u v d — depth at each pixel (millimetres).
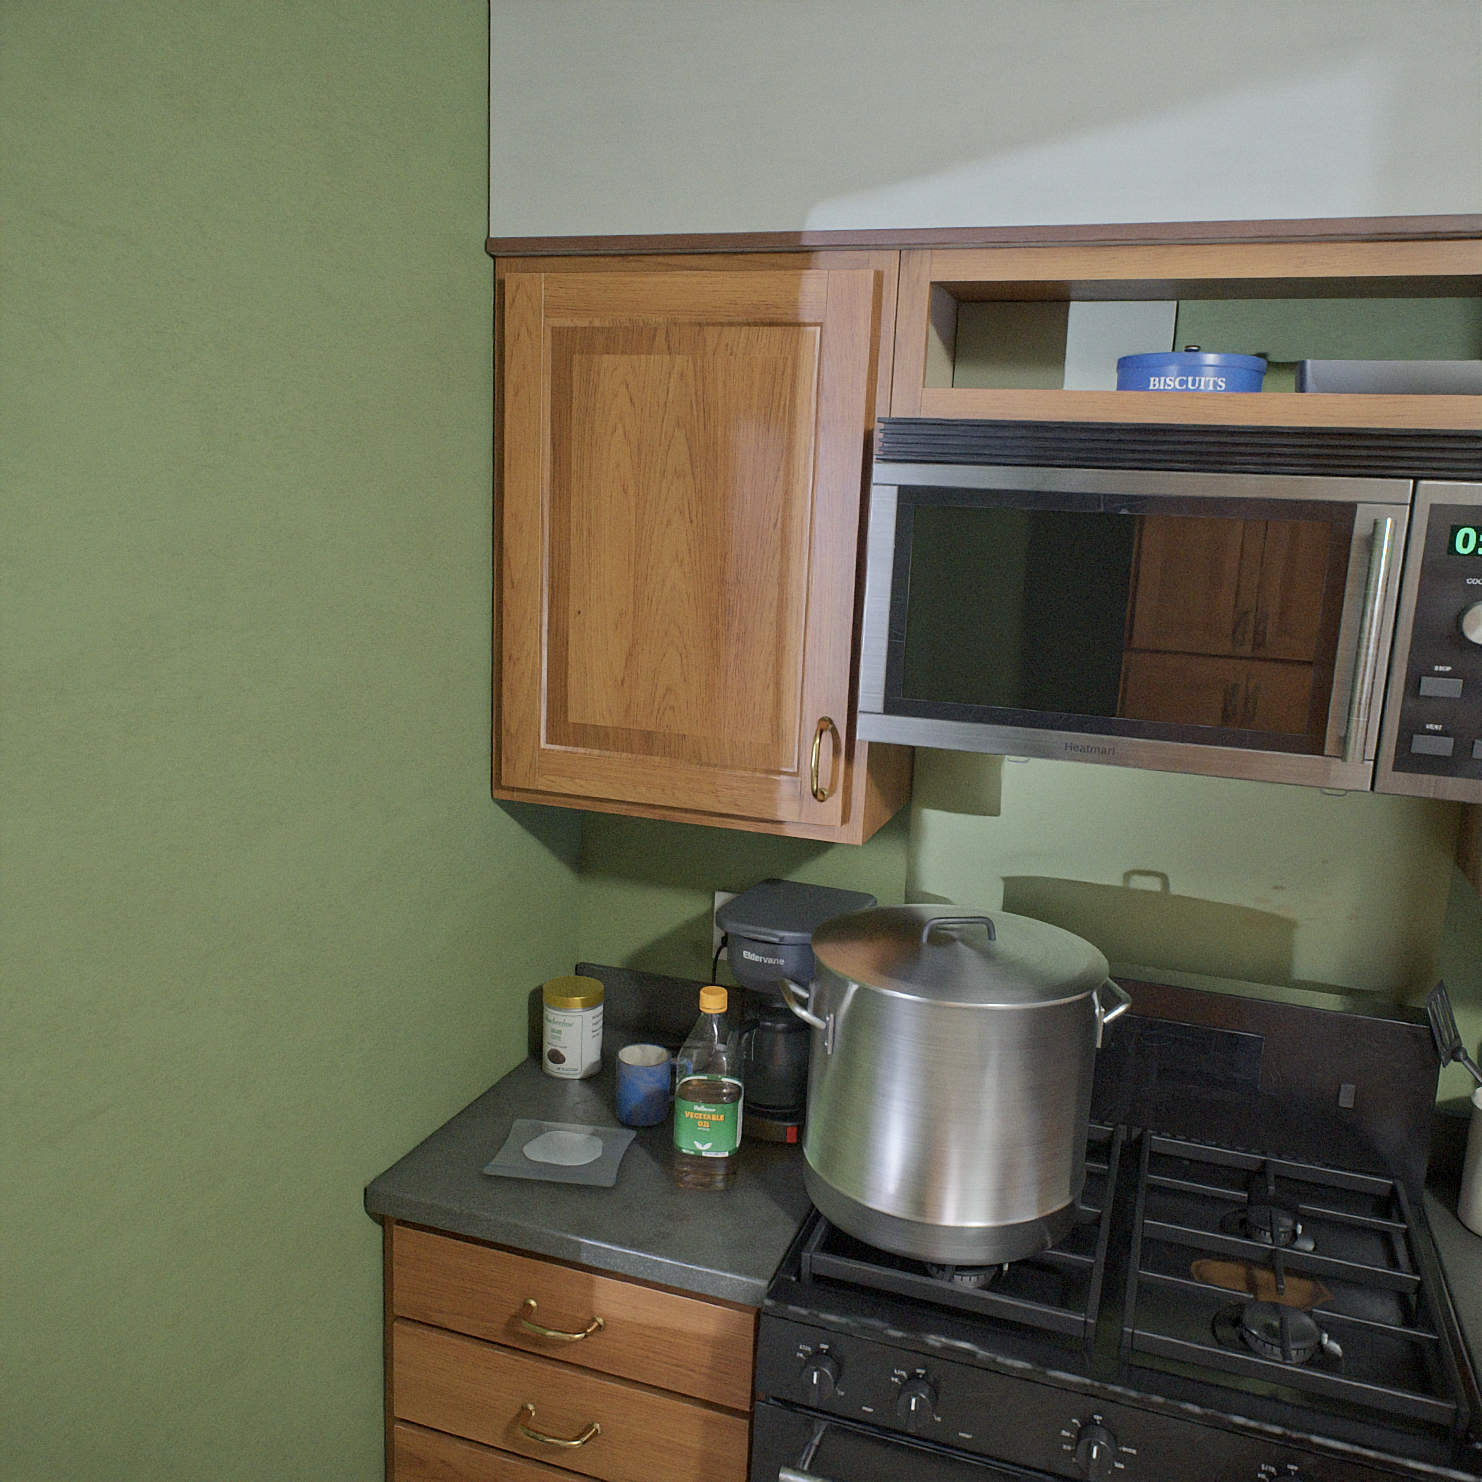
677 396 1720
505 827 1997
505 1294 1709
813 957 1841
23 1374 1229
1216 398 1527
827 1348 1480
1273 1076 1820
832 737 1729
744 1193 1744
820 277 1633
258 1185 1526
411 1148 1837
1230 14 1445
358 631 1596
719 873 2181
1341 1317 1465
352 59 1477
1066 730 1566
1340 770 1473
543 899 2145
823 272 1631
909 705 1624
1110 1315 1532
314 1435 1688
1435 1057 1752
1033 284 1731
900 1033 1483
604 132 1697
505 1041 2071
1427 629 1420
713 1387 1628
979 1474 1432
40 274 1121
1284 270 1482
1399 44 1399
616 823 2229
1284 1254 1594
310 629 1509
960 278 1598
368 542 1596
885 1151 1515
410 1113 1825
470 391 1778
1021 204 1547
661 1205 1706
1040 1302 1550
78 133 1143
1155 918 1957
